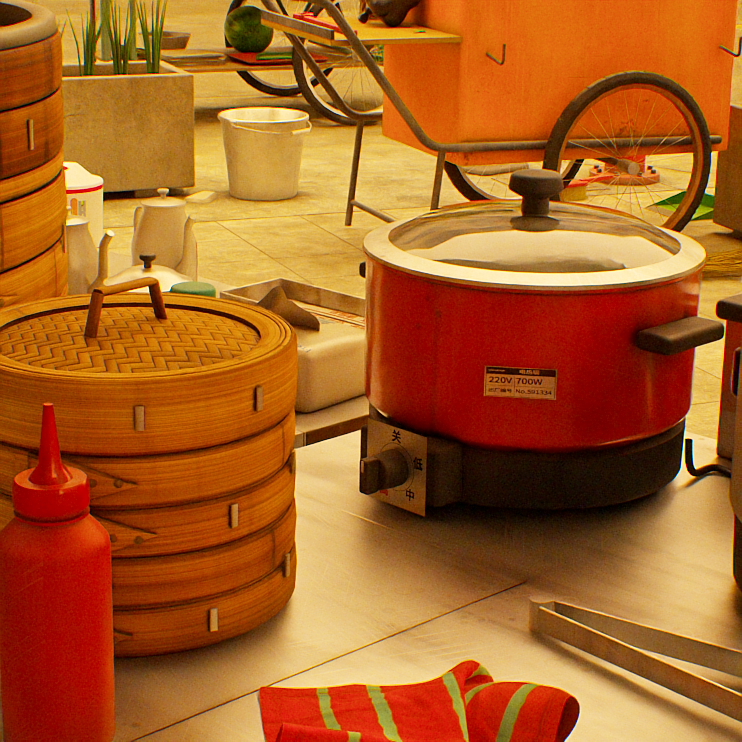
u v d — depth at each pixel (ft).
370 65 16.741
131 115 20.365
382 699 3.311
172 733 3.305
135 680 3.505
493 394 4.206
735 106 18.883
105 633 3.167
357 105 27.801
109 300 3.956
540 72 17.527
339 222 19.676
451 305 4.201
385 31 17.410
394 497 4.362
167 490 3.452
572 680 3.537
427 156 23.654
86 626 3.123
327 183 21.774
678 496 4.519
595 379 4.206
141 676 3.521
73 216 5.950
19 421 3.437
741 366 3.793
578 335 4.165
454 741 3.185
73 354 3.540
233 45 26.858
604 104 17.889
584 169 22.952
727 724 3.374
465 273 4.186
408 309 4.288
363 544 4.184
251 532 3.601
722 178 19.215
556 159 17.501
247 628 3.643
